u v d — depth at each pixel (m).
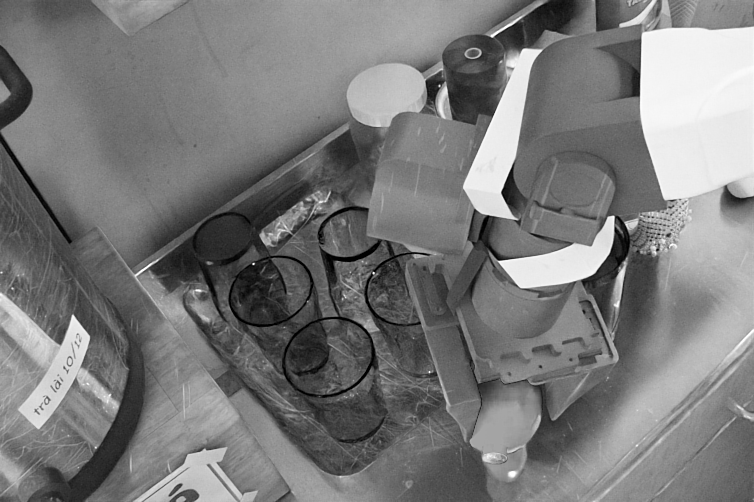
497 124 0.414
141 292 0.686
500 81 0.746
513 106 0.414
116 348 0.591
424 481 0.685
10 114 0.449
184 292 0.831
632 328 0.739
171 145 0.797
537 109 0.378
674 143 0.347
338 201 0.880
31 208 0.505
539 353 0.510
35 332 0.490
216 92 0.795
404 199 0.434
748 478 1.153
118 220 0.806
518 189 0.411
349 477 0.699
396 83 0.804
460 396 0.510
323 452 0.712
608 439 0.678
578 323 0.516
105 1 0.387
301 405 0.747
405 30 0.904
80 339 0.536
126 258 0.838
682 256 0.776
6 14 0.619
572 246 0.422
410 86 0.798
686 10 0.866
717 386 0.717
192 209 0.858
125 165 0.775
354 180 0.913
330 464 0.701
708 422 0.772
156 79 0.744
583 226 0.384
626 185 0.374
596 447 0.676
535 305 0.474
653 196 0.375
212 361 0.798
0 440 0.490
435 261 0.540
